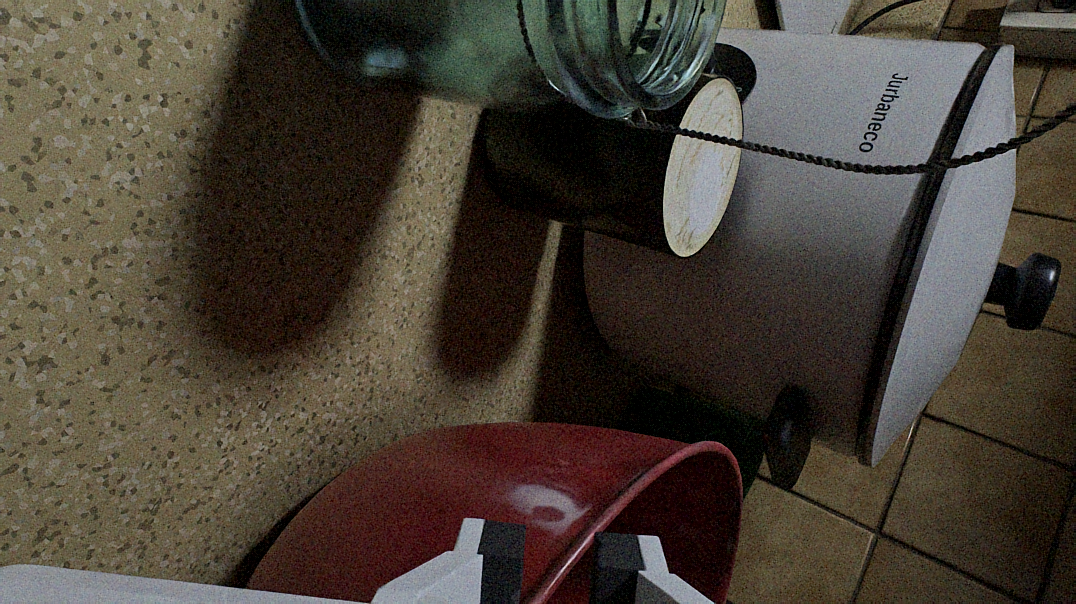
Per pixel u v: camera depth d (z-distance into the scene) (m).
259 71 0.221
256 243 0.238
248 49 0.216
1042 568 0.476
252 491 0.268
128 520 0.229
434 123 0.291
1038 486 0.499
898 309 0.283
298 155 0.242
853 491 0.552
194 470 0.244
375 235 0.282
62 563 0.215
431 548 0.198
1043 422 0.516
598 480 0.210
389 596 0.112
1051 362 0.532
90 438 0.211
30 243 0.182
